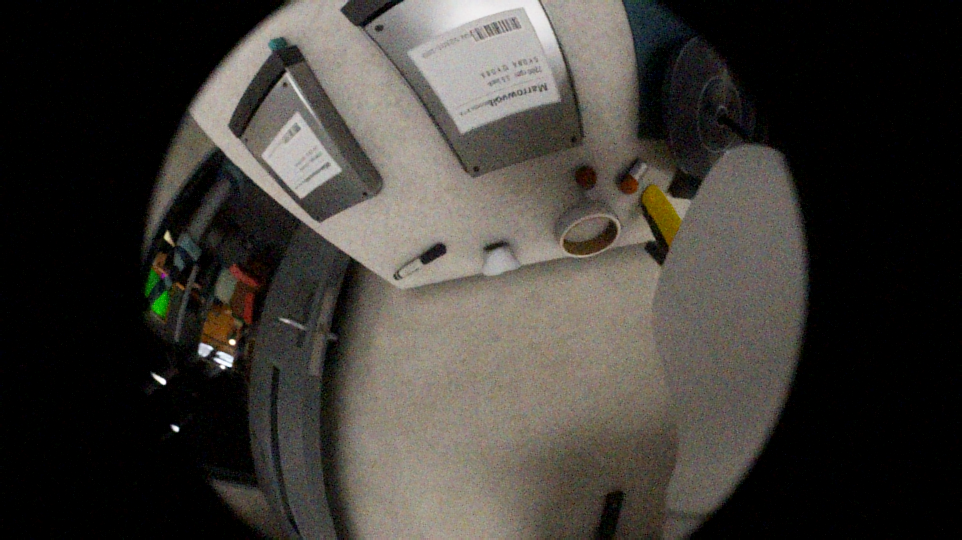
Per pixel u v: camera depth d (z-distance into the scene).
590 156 0.151
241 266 1.154
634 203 0.192
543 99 0.093
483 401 0.278
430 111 0.104
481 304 0.358
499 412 0.261
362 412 0.347
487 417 0.263
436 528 0.168
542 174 0.178
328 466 0.299
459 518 0.176
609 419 0.192
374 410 0.339
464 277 0.401
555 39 0.051
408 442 0.282
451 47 0.062
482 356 0.314
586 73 0.079
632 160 0.141
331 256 0.400
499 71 0.078
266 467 0.199
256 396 0.378
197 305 1.024
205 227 0.423
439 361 0.339
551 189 0.194
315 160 0.120
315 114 0.083
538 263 0.349
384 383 0.361
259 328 0.614
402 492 0.228
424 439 0.277
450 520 0.176
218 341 3.886
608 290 0.276
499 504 0.178
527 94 0.091
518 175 0.182
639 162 0.134
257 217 1.111
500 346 0.310
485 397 0.280
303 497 0.127
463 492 0.206
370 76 0.084
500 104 0.100
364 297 0.512
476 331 0.339
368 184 0.158
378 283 0.511
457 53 0.066
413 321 0.403
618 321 0.249
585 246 0.267
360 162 0.144
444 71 0.078
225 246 1.329
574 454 0.187
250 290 1.536
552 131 0.115
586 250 0.264
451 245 0.289
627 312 0.248
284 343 0.359
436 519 0.181
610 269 0.288
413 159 0.164
